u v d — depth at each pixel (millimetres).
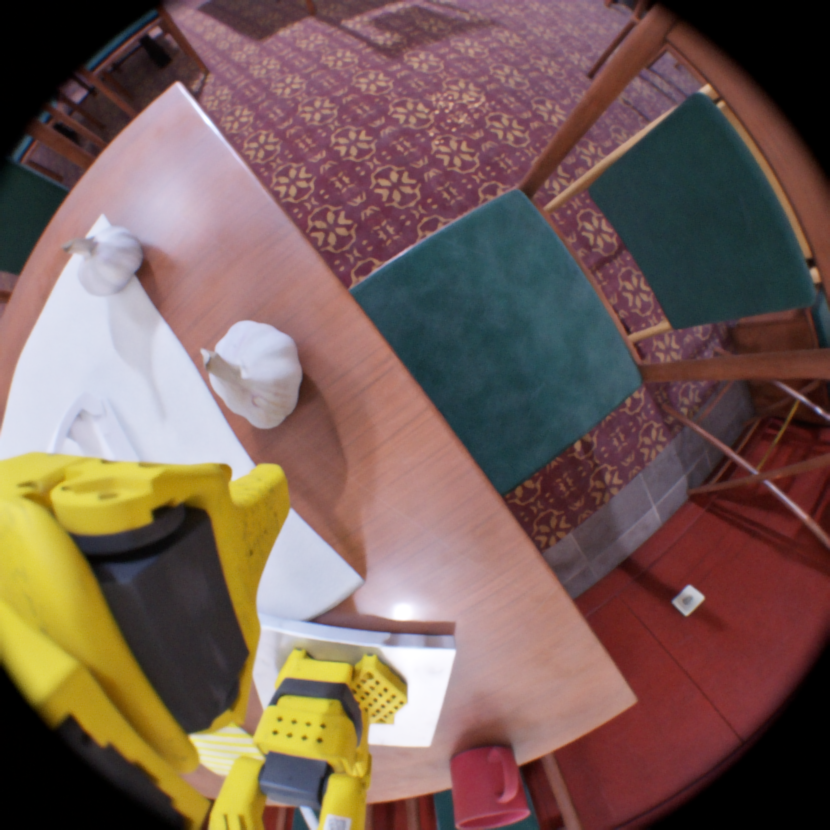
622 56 147
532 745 249
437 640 214
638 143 226
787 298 170
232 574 51
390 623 221
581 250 901
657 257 318
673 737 347
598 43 750
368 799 271
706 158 167
